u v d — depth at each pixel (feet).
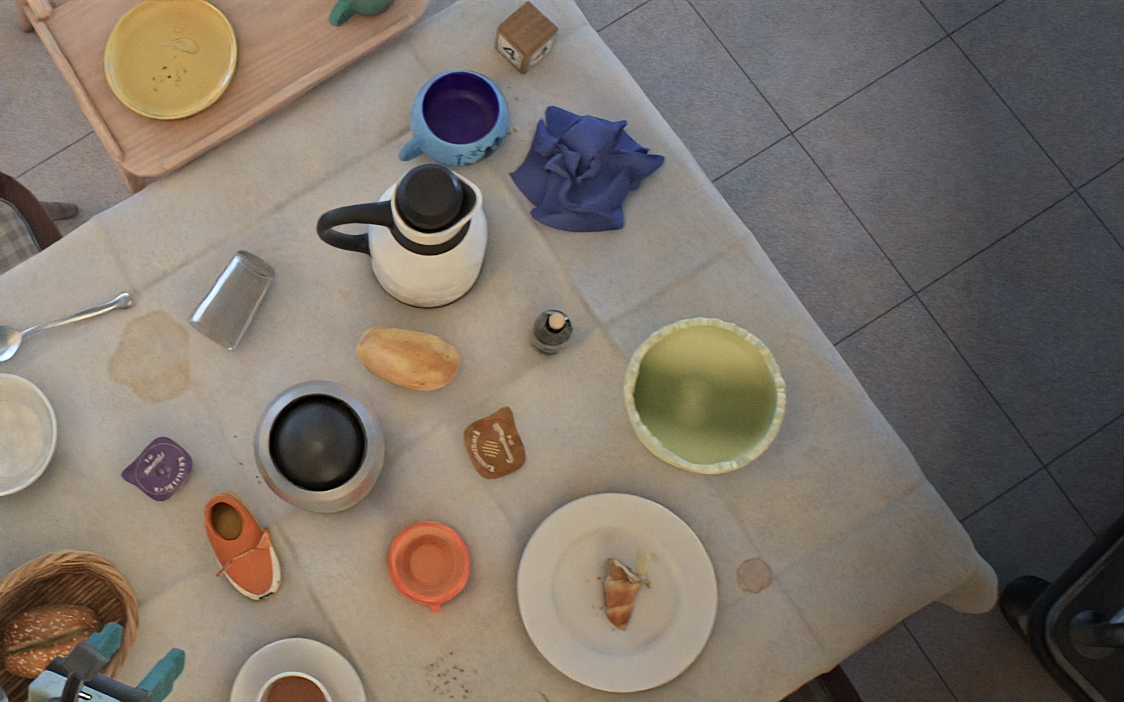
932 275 7.010
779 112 7.364
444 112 5.056
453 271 4.487
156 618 4.749
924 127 7.219
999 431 6.754
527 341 4.807
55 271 5.145
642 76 7.536
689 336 4.471
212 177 5.150
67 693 3.622
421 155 5.046
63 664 3.584
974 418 6.790
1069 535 6.571
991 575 4.714
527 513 4.653
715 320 4.356
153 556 4.807
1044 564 6.555
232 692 4.576
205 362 4.965
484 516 4.672
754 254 4.766
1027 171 7.072
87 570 4.759
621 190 4.812
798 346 4.659
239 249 5.059
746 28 7.517
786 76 7.410
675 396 4.527
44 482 4.938
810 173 7.250
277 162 5.126
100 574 4.715
